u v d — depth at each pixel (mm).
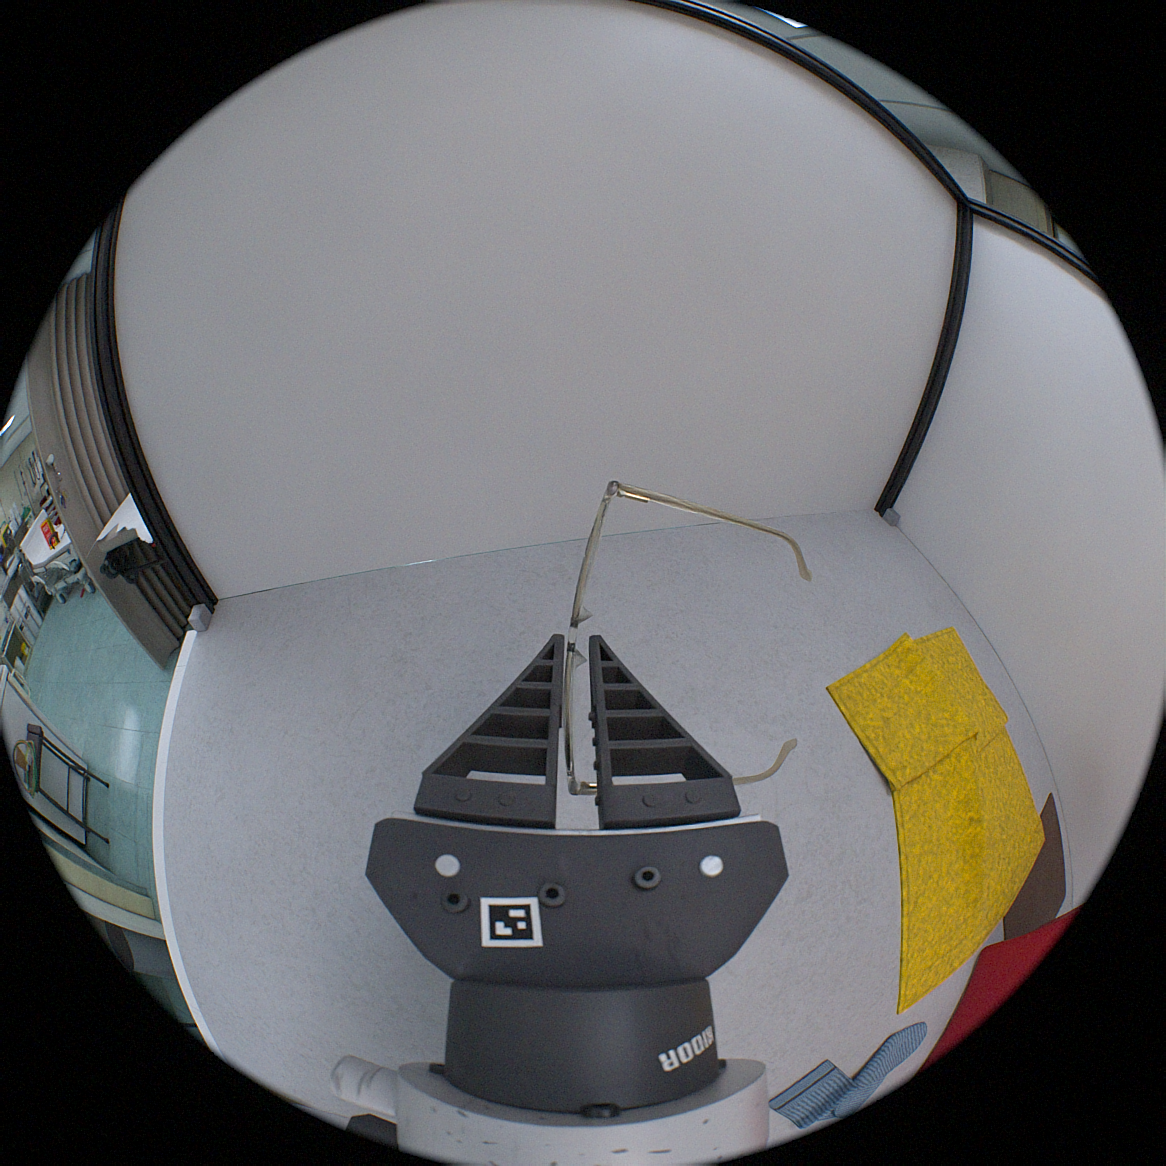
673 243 277
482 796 93
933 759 280
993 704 326
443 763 103
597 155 192
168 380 188
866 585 511
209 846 180
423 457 385
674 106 142
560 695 136
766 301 337
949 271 271
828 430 502
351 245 202
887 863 224
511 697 136
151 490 243
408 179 171
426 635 405
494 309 296
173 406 211
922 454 546
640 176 215
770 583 497
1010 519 363
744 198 235
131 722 812
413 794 284
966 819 215
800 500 601
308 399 292
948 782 265
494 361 335
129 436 184
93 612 1117
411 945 185
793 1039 100
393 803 275
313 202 149
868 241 263
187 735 256
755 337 372
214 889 148
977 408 377
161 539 275
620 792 97
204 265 129
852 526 627
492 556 499
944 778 271
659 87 120
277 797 249
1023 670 339
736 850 74
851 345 393
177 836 166
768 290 326
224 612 389
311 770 278
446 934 53
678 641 422
